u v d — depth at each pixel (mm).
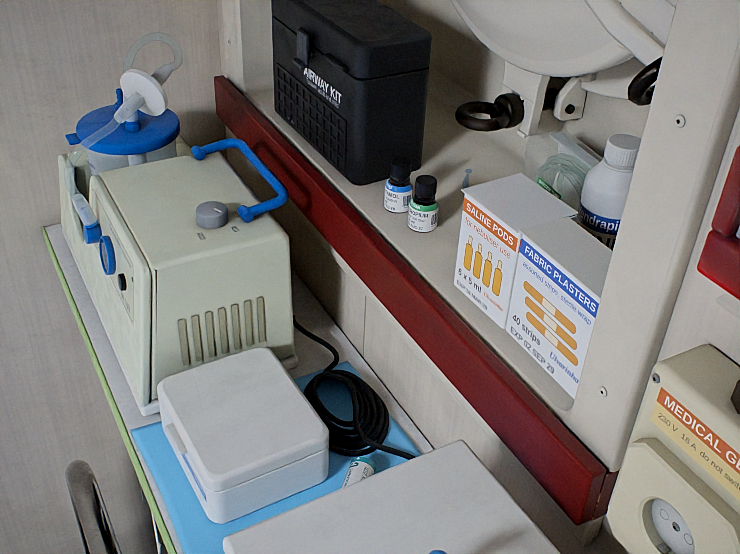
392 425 874
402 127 873
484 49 975
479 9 776
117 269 852
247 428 773
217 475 727
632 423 558
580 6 656
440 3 1032
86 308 1017
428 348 744
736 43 404
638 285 508
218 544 747
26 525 1451
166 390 809
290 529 548
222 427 773
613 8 613
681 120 444
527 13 712
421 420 868
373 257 799
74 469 1211
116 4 1049
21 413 1317
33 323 1239
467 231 708
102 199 869
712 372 459
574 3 660
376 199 867
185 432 766
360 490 577
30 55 1032
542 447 617
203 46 1135
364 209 852
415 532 551
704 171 444
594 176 685
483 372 667
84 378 1340
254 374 833
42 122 1084
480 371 671
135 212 846
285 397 808
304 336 991
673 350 512
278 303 872
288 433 770
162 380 821
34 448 1368
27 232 1156
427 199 804
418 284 745
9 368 1261
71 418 1371
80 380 1338
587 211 696
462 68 1025
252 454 748
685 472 457
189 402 797
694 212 458
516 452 653
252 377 829
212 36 1133
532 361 670
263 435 767
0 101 1044
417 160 909
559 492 612
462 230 714
